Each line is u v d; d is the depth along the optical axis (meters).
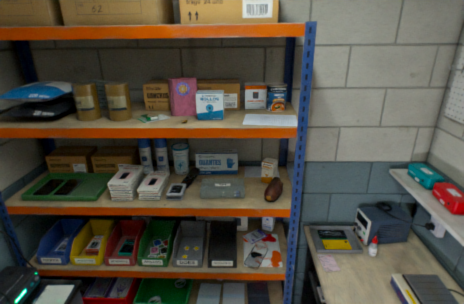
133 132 1.122
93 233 1.626
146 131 1.118
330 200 1.688
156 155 1.501
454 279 1.363
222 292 1.700
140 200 1.303
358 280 1.367
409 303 1.180
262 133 1.103
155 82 1.337
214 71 1.432
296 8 1.311
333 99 1.461
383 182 1.627
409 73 1.399
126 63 1.434
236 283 1.742
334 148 1.561
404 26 1.321
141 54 1.415
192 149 1.596
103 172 1.493
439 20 1.306
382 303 1.252
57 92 1.192
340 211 1.711
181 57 1.417
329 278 1.381
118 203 1.283
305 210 1.718
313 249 1.562
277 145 1.567
